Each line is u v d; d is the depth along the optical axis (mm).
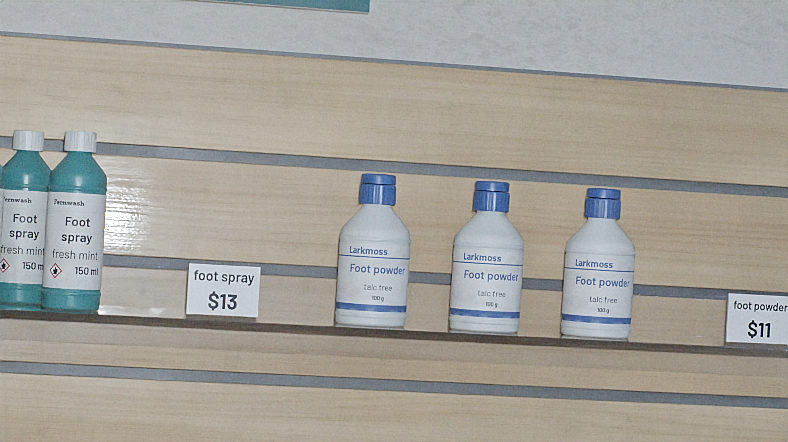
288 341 1772
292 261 1773
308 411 1774
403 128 1789
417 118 1791
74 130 1742
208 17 1782
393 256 1652
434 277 1807
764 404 1857
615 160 1821
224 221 1763
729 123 1838
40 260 1678
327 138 1778
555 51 1833
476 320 1663
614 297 1681
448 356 1795
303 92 1775
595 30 1839
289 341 1772
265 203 1769
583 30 1837
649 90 1826
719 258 1836
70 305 1614
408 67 1790
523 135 1807
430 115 1793
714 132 1836
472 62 1820
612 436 1819
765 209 1843
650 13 1847
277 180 1771
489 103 1802
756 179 1842
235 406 1764
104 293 1746
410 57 1811
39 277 1678
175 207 1756
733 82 1860
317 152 1777
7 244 1670
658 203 1827
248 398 1766
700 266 1833
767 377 1843
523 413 1806
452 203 1796
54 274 1616
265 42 1790
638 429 1823
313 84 1776
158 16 1775
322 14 1798
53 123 1740
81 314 1743
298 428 1773
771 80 1866
